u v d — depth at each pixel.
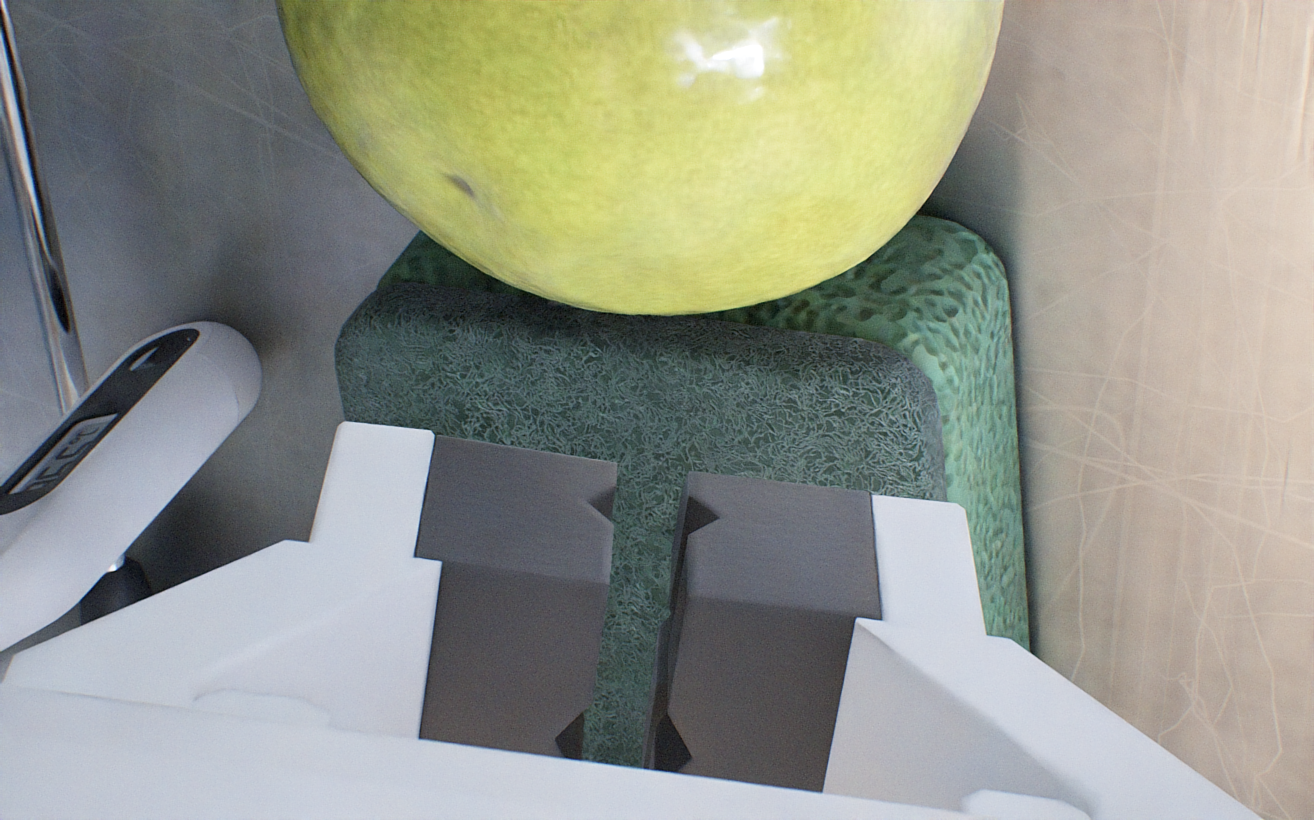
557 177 0.283
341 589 0.153
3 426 0.420
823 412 0.327
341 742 0.125
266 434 0.404
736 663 0.161
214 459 0.409
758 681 0.161
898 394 0.325
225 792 0.120
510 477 0.168
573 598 0.160
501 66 0.278
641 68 0.275
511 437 0.345
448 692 0.162
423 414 0.348
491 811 0.121
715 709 0.162
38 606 0.355
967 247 0.344
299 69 0.301
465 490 0.166
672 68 0.275
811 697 0.162
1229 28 0.324
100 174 0.390
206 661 0.144
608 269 0.293
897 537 0.168
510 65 0.278
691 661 0.161
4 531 0.359
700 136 0.279
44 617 0.356
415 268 0.350
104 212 0.393
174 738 0.123
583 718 0.169
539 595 0.160
